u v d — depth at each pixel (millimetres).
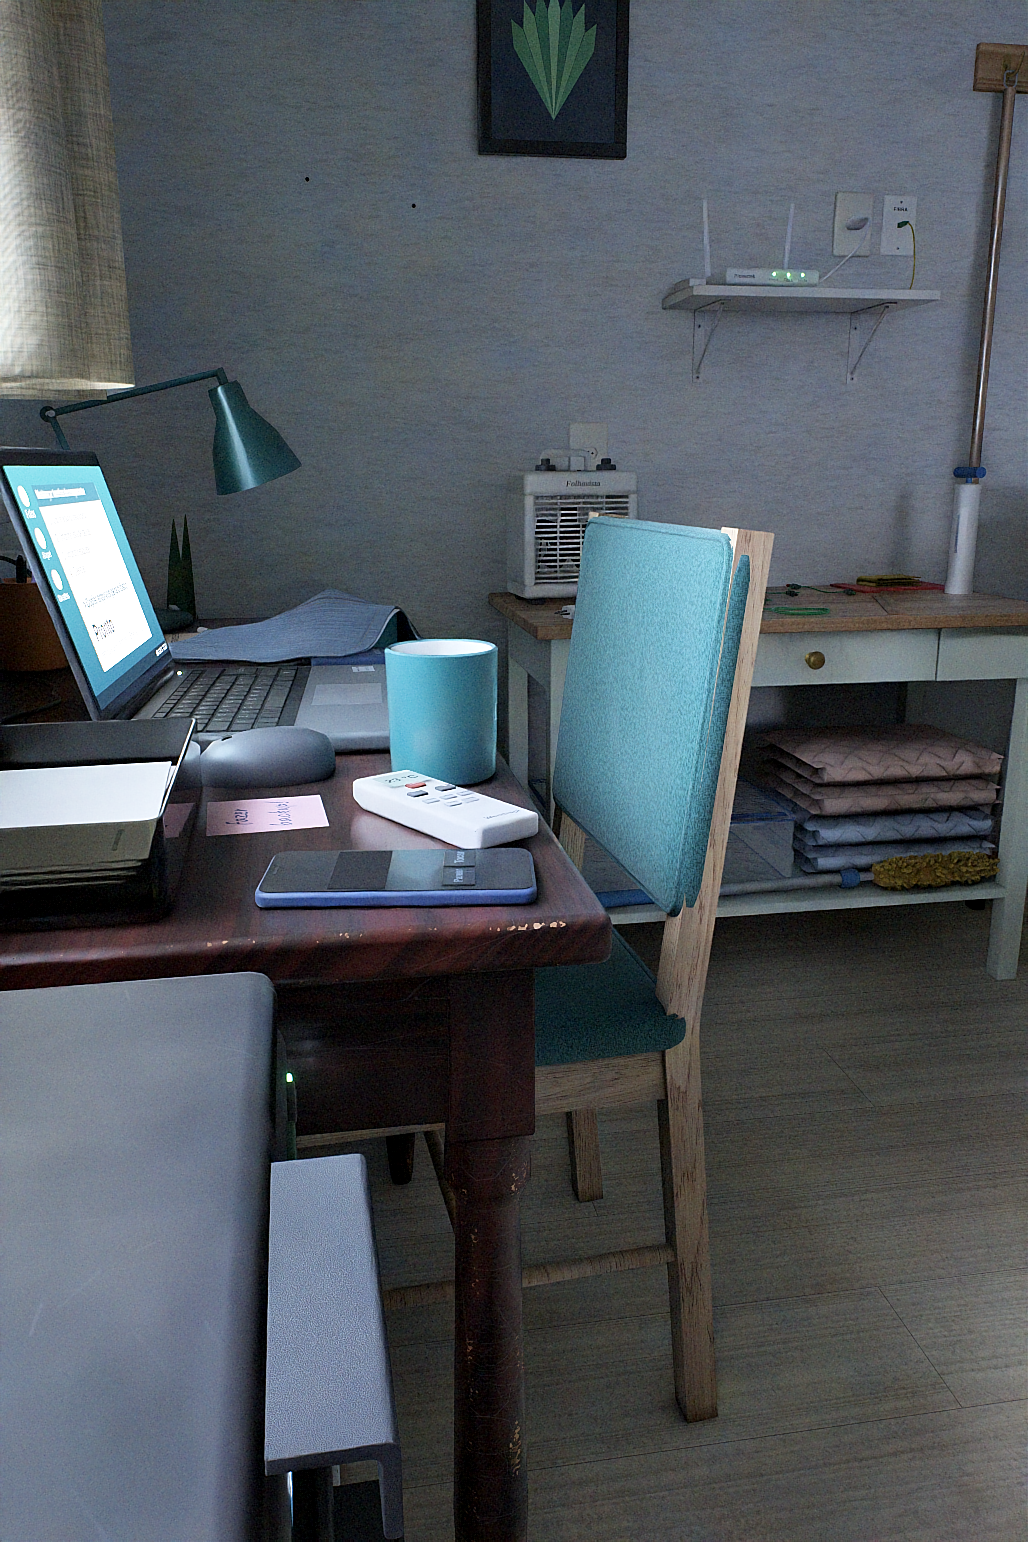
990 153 2394
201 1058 380
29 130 870
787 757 2372
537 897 618
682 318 2374
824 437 2485
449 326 2303
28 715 1082
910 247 2407
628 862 1169
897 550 2576
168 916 595
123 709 971
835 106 2321
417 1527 1101
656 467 2441
